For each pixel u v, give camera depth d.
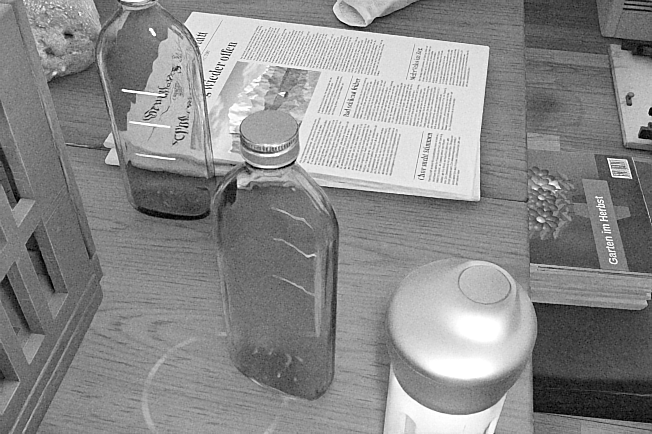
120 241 0.589
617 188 0.957
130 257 0.577
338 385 0.497
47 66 0.718
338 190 0.633
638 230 0.904
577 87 2.054
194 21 0.806
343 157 0.645
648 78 2.047
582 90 2.044
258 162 0.359
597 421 1.323
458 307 0.330
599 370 0.845
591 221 0.914
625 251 0.879
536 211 0.926
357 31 0.793
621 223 0.912
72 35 0.717
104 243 0.588
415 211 0.615
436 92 0.715
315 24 0.826
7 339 0.421
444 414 0.344
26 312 0.452
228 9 0.849
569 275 0.883
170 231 0.598
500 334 0.324
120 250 0.583
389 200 0.625
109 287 0.556
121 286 0.557
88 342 0.520
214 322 0.533
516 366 0.321
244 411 0.482
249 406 0.485
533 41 2.221
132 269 0.569
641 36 2.197
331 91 0.715
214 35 0.786
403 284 0.350
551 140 1.888
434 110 0.694
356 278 0.563
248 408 0.484
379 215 0.612
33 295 0.444
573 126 1.929
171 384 0.496
